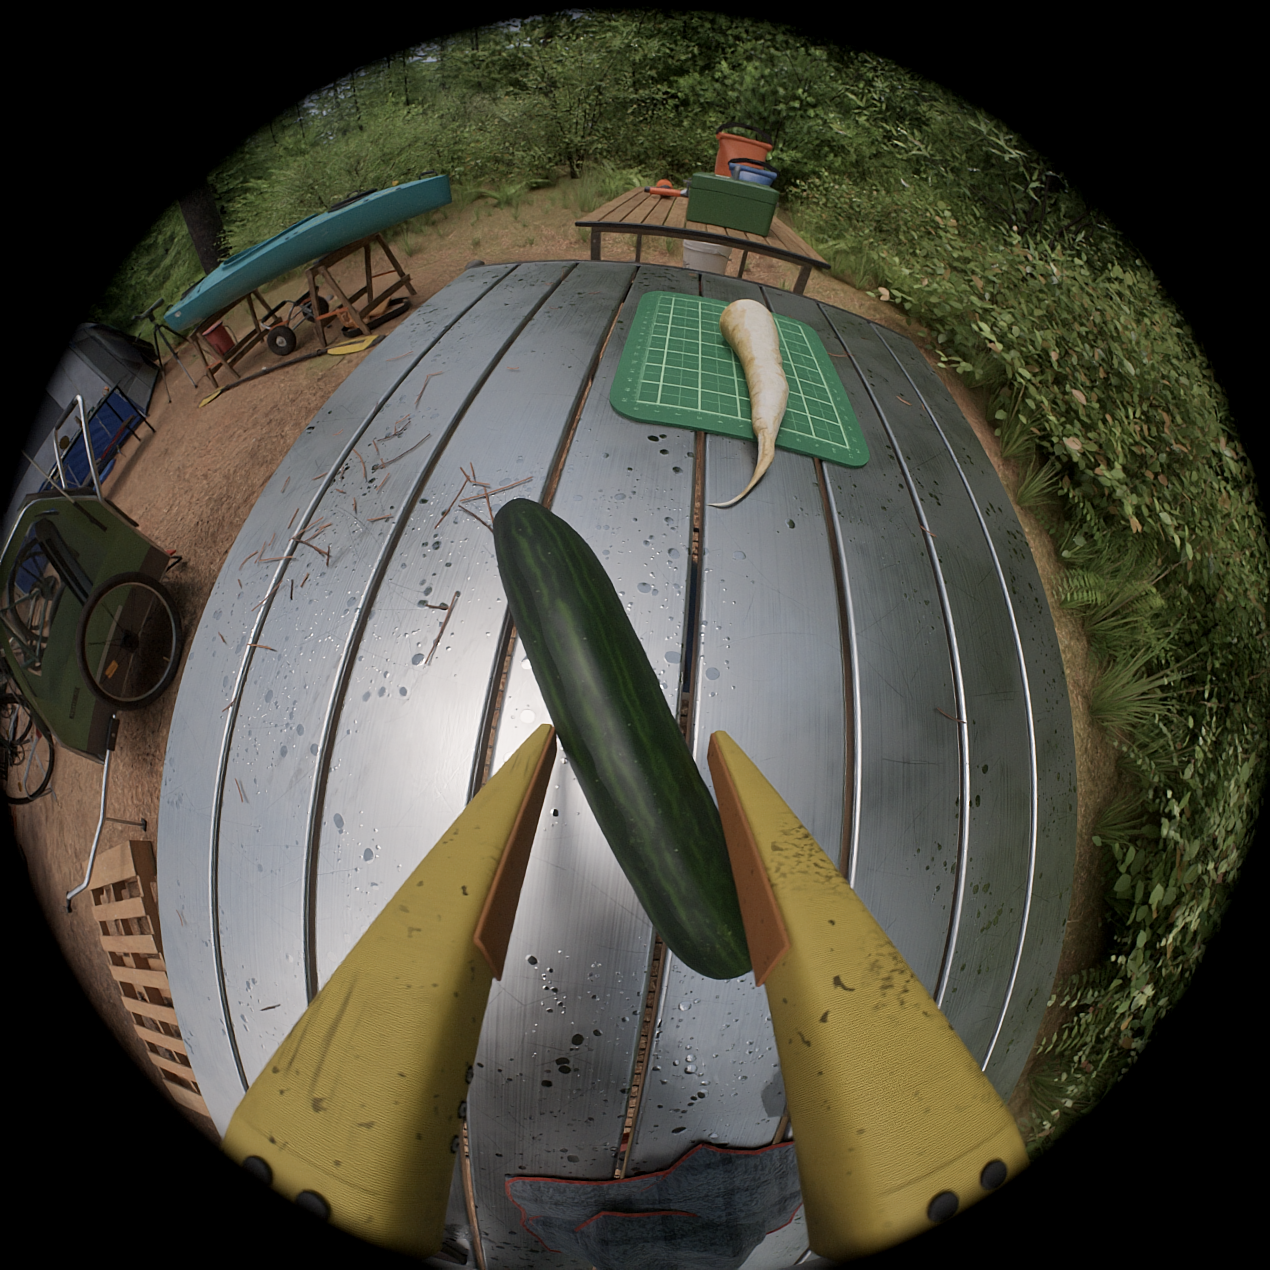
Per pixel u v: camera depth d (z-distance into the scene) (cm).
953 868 12.8
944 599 17.7
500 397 20.2
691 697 15.2
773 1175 6.1
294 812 11.8
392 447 18.5
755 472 18.3
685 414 20.0
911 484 20.7
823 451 20.1
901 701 15.3
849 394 23.6
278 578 15.5
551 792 13.3
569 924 11.7
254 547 15.8
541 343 22.8
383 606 15.2
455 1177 5.6
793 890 5.8
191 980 6.8
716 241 52.6
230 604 14.6
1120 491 55.9
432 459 18.5
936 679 15.9
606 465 18.5
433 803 12.7
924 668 16.0
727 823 9.0
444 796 12.9
